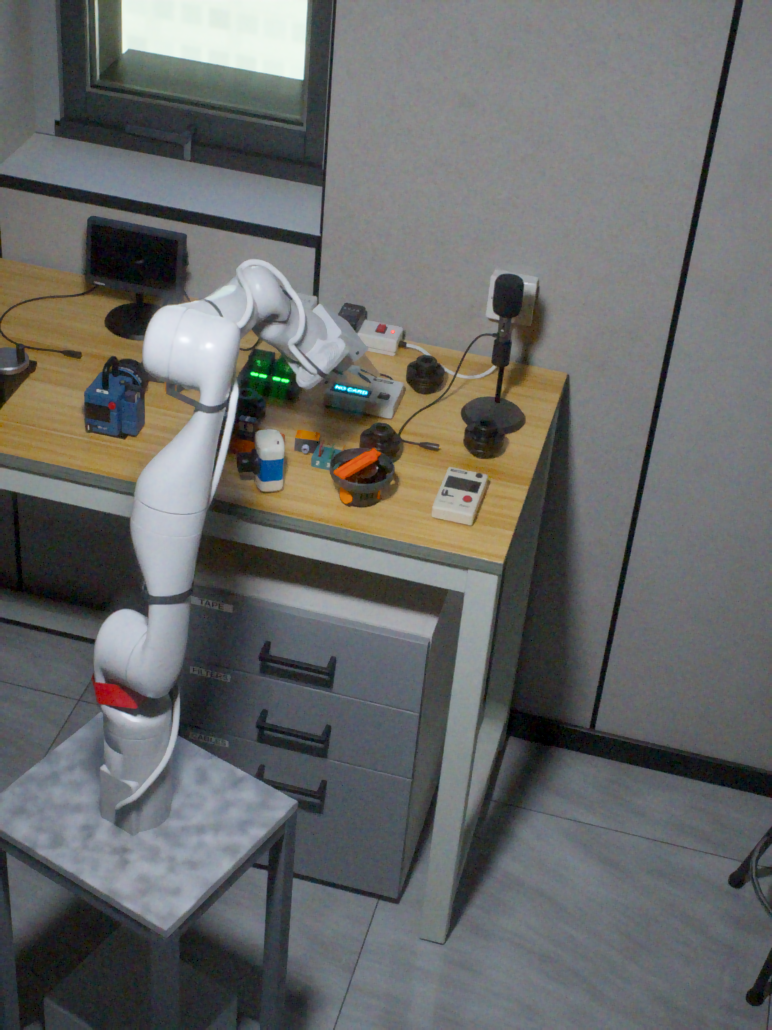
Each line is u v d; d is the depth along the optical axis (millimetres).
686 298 2985
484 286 3071
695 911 3304
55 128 3325
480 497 2737
